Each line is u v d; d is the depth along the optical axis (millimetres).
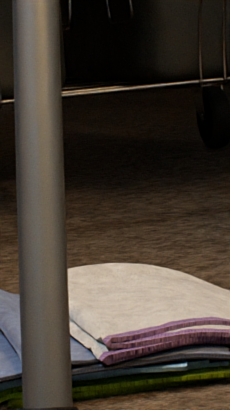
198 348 504
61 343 371
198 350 502
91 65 1247
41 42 389
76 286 586
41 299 372
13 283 760
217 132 1449
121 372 496
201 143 1578
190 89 3060
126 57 1109
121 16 1105
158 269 613
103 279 595
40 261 374
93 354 501
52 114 386
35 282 373
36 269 374
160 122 2017
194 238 863
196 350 502
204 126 1480
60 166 384
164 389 503
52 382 367
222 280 710
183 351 501
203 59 1027
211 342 508
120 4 1102
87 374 497
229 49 1030
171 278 600
